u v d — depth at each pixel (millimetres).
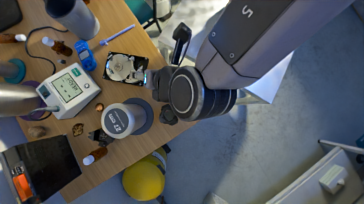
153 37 1210
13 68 423
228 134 1198
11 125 436
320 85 1226
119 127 294
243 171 1191
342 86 1230
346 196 986
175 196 1176
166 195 1175
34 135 403
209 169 1187
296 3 53
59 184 345
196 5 541
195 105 115
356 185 990
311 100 1220
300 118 1213
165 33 536
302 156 1204
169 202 1174
